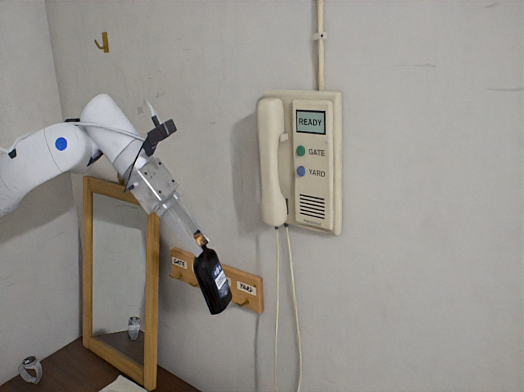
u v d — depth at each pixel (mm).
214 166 997
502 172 631
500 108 615
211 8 903
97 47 1179
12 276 1304
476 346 709
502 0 587
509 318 668
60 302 1437
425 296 745
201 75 961
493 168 637
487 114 627
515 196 627
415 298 758
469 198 667
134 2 1047
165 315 1250
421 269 739
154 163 885
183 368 1250
